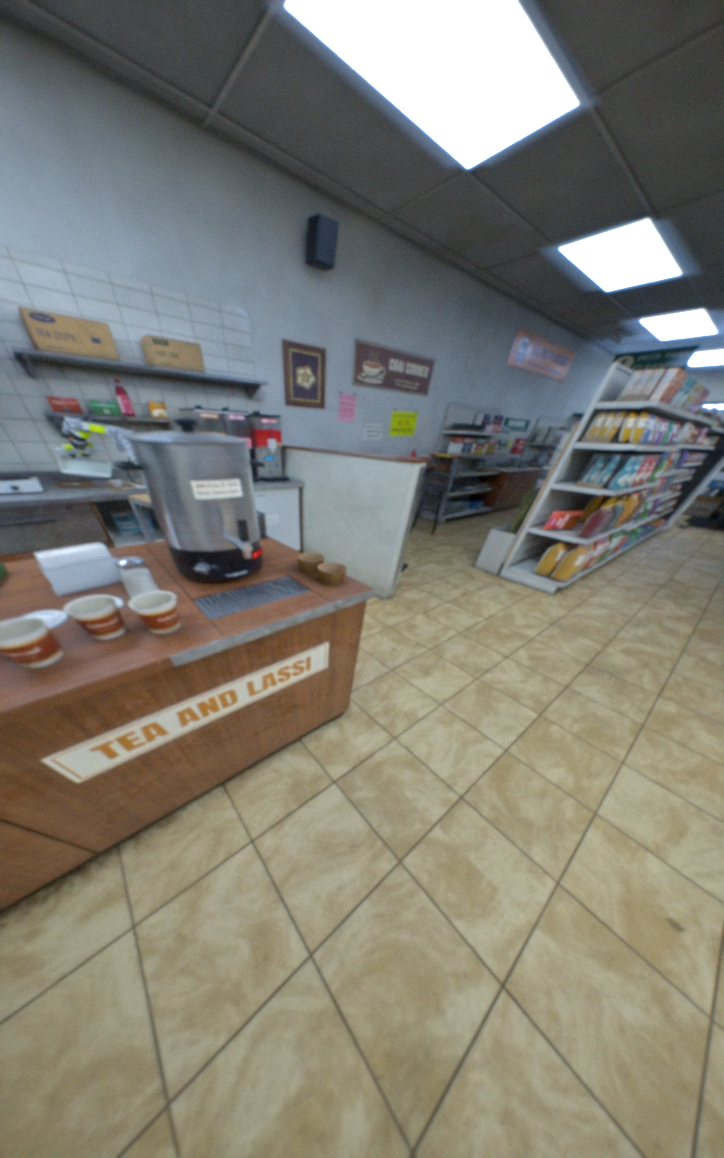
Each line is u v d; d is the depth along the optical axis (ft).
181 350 6.091
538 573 8.214
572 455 6.861
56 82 4.248
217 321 6.664
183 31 3.916
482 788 3.518
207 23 3.829
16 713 1.446
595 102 4.525
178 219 5.553
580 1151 1.736
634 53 3.939
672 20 3.618
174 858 2.838
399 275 8.262
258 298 6.844
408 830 3.115
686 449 12.899
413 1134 1.760
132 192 5.111
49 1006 2.095
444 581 8.531
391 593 7.473
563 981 2.282
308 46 4.017
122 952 2.322
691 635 6.571
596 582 8.888
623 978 2.306
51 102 4.307
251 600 2.561
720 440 12.155
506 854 2.967
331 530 7.917
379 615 6.792
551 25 3.709
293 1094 1.852
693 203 6.279
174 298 6.091
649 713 4.605
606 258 8.263
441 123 4.902
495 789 3.514
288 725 3.404
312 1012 2.116
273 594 2.510
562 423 18.164
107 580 2.529
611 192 6.117
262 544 3.580
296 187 6.180
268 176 5.878
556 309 11.627
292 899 2.622
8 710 1.416
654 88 4.316
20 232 4.741
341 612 2.683
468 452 12.891
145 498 5.416
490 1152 1.724
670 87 4.295
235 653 2.190
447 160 5.579
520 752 3.944
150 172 5.099
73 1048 1.959
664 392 5.373
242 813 3.192
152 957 2.306
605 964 2.365
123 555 3.115
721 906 2.692
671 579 9.315
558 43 3.864
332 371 8.717
